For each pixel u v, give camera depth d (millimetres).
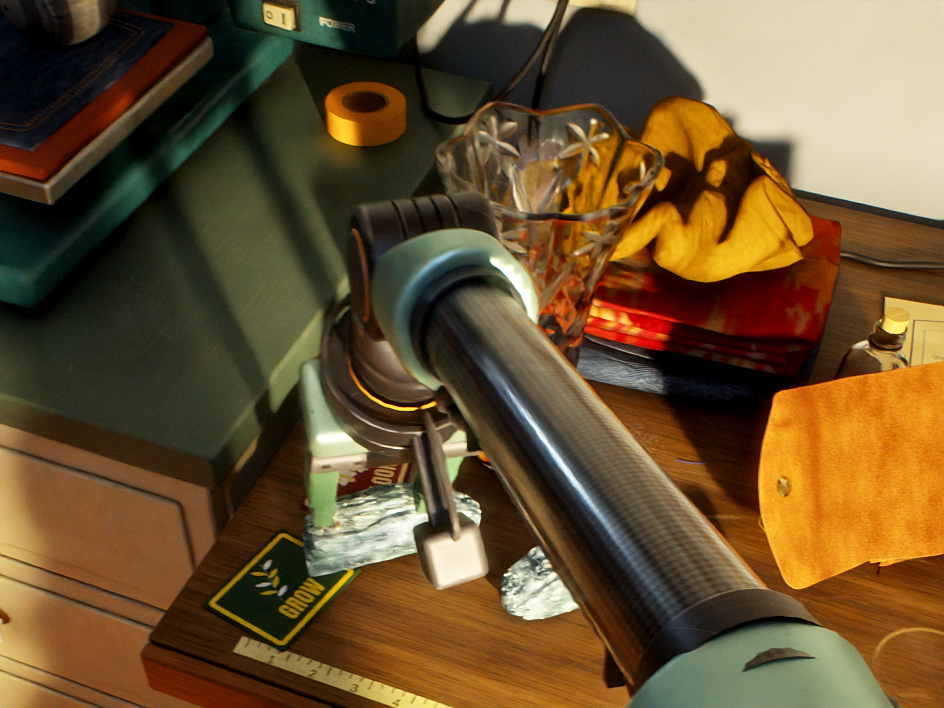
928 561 667
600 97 920
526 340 290
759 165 699
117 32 751
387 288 344
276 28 764
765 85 865
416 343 334
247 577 650
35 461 727
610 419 255
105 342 715
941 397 631
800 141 886
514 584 621
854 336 794
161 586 784
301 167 842
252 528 675
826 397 627
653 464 239
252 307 739
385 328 349
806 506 623
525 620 635
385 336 358
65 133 677
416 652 621
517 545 670
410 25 755
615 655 215
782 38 835
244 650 619
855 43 819
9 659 986
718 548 210
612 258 697
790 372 707
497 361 286
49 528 782
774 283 732
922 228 876
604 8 862
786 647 183
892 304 813
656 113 733
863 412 635
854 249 858
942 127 840
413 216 364
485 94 914
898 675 616
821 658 183
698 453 720
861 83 838
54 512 764
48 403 679
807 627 188
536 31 900
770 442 606
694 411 744
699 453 720
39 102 695
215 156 849
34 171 654
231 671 613
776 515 611
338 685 606
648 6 854
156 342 716
